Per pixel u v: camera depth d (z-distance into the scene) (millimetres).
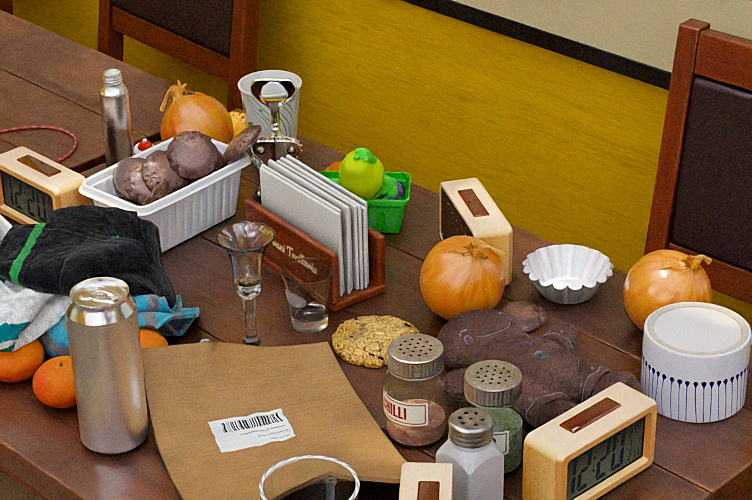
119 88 2127
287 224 1964
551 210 2803
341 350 1856
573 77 2666
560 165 2752
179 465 1687
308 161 2263
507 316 1828
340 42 3020
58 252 1843
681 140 2366
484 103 2823
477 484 1590
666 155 2386
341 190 1945
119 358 1655
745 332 1738
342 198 1921
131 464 1699
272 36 3147
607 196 2705
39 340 1841
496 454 1594
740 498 1857
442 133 2920
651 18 2490
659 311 1776
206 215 2094
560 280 1985
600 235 2746
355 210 1908
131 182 2062
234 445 1715
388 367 1693
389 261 2033
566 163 2742
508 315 1834
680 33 2326
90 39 3568
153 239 1949
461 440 1576
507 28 2693
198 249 2067
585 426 1605
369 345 1849
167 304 1868
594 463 1622
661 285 1823
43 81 2503
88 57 2576
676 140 2370
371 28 2951
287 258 1981
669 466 1678
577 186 2743
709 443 1709
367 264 1954
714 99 2312
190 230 2081
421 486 1529
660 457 1691
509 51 2742
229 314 1938
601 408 1626
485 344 1788
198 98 2217
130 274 1862
